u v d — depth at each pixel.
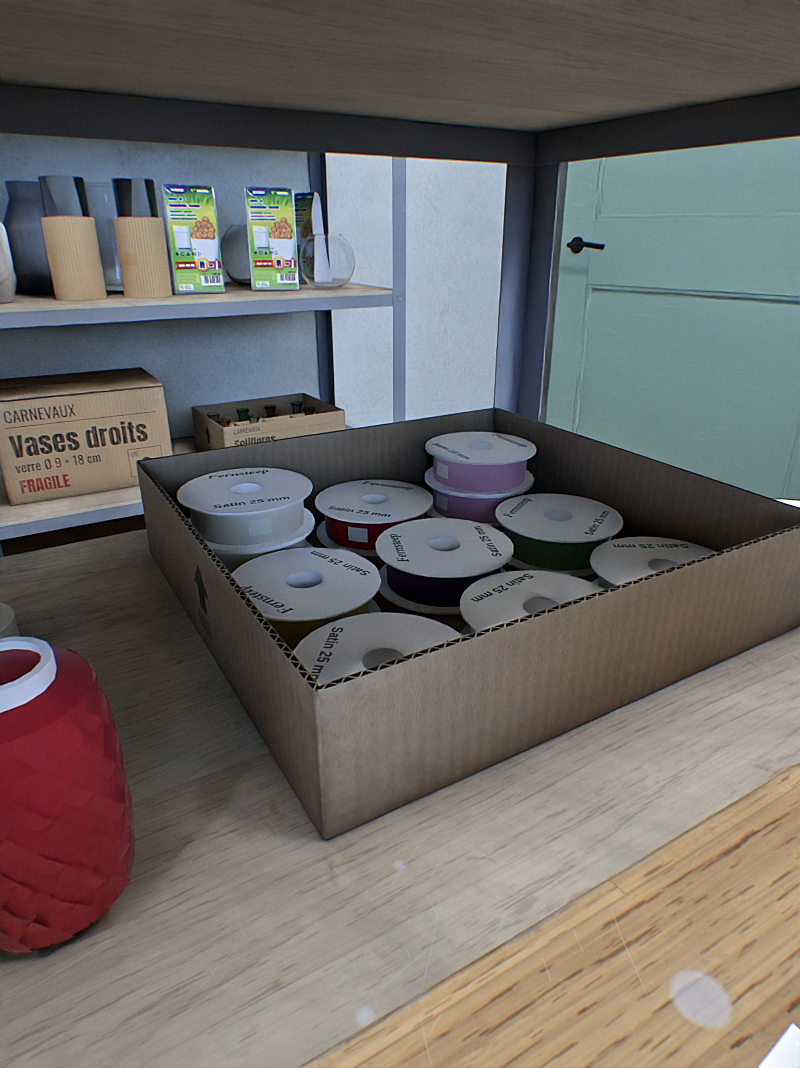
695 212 1.851
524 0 0.271
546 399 2.579
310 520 0.504
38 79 0.416
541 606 0.404
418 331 2.200
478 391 2.404
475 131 0.601
